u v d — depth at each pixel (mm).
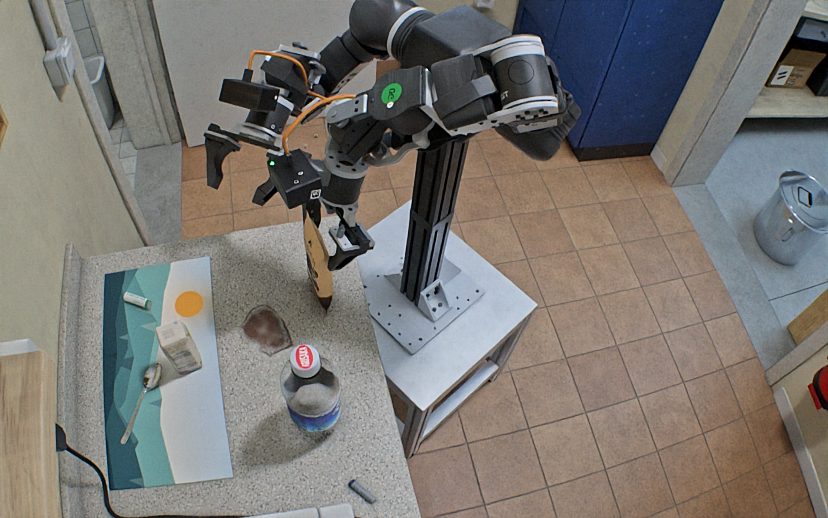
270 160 706
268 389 839
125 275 920
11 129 691
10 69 683
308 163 700
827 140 2748
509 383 1833
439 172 1014
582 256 2126
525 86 565
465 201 2225
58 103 895
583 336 1943
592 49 1998
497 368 1710
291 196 680
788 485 1650
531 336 1931
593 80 2045
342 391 847
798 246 2064
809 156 2633
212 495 743
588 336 1944
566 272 2081
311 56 792
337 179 718
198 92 2067
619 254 2144
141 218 1432
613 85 2032
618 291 2054
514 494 1635
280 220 2117
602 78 1994
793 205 1994
